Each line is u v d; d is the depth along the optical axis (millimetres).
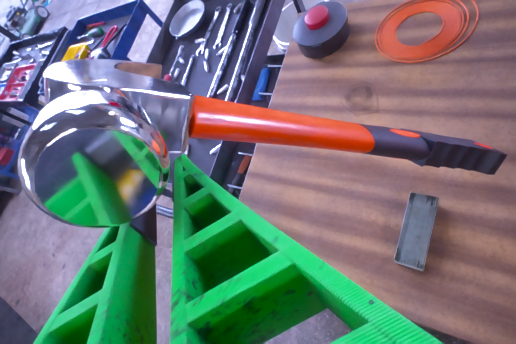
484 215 382
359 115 521
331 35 552
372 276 420
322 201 497
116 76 106
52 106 60
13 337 2159
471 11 489
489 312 346
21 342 2095
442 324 363
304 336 1204
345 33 570
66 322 61
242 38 828
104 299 59
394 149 178
